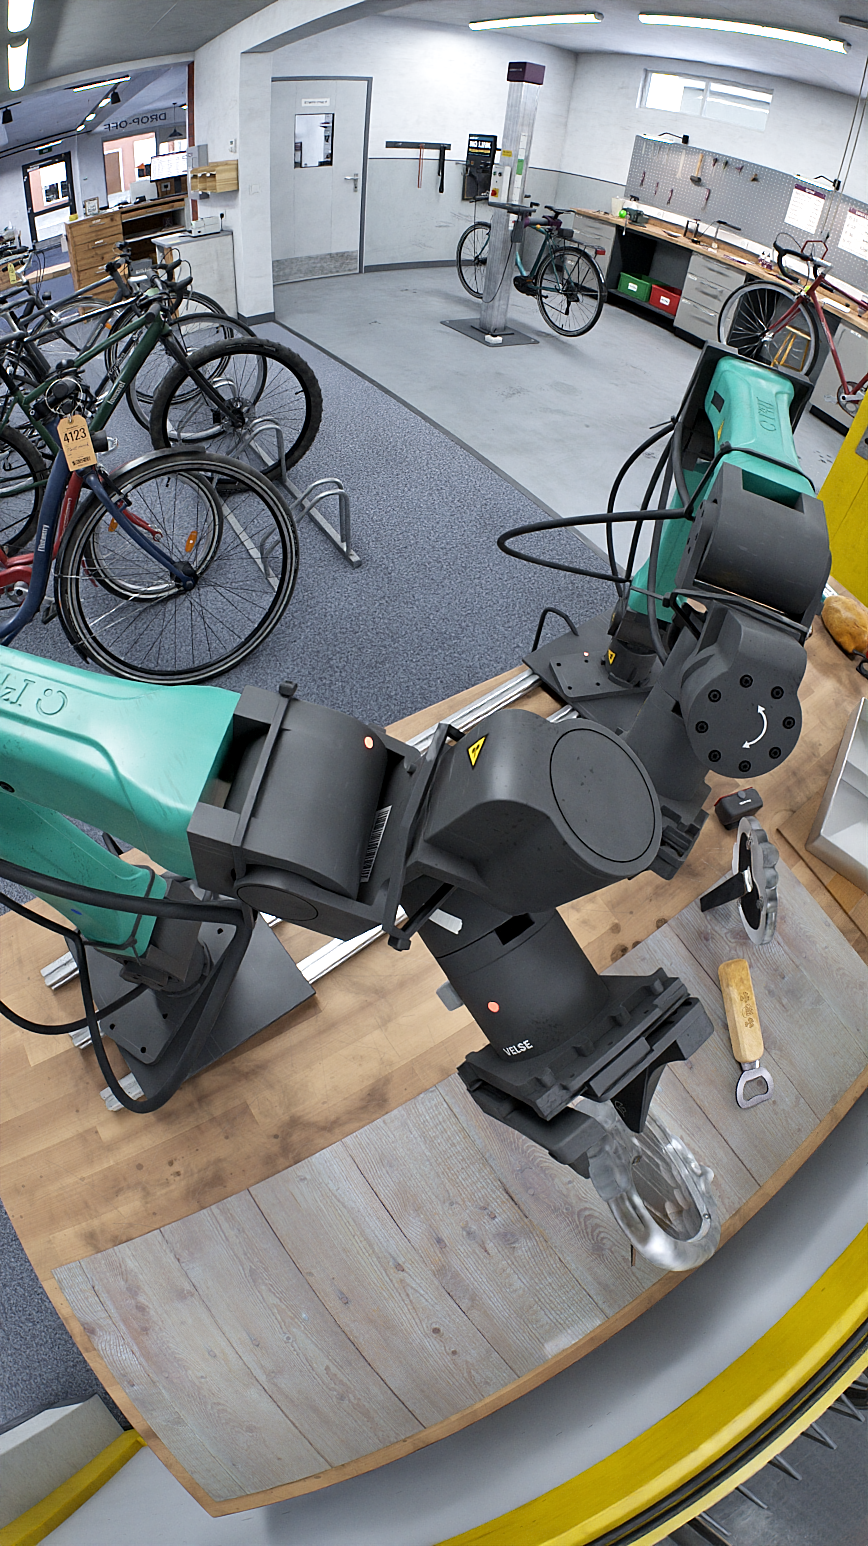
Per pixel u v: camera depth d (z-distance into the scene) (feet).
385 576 6.964
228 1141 1.596
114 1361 1.087
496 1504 0.914
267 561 6.611
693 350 13.906
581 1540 0.614
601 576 2.262
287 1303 1.320
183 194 11.717
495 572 7.165
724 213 12.104
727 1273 1.756
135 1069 1.604
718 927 2.125
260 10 4.977
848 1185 1.739
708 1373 1.179
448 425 9.307
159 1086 1.588
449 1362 1.250
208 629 6.304
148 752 0.686
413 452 8.681
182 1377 1.107
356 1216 1.508
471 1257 1.459
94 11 2.965
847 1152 1.993
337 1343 1.260
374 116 11.321
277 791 0.710
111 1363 1.080
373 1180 1.577
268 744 0.731
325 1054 1.790
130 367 5.625
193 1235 1.403
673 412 10.783
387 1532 0.867
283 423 9.063
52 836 1.108
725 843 2.333
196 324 11.943
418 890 0.818
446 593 6.877
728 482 0.989
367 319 12.645
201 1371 1.133
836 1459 1.997
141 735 0.694
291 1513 1.066
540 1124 0.737
